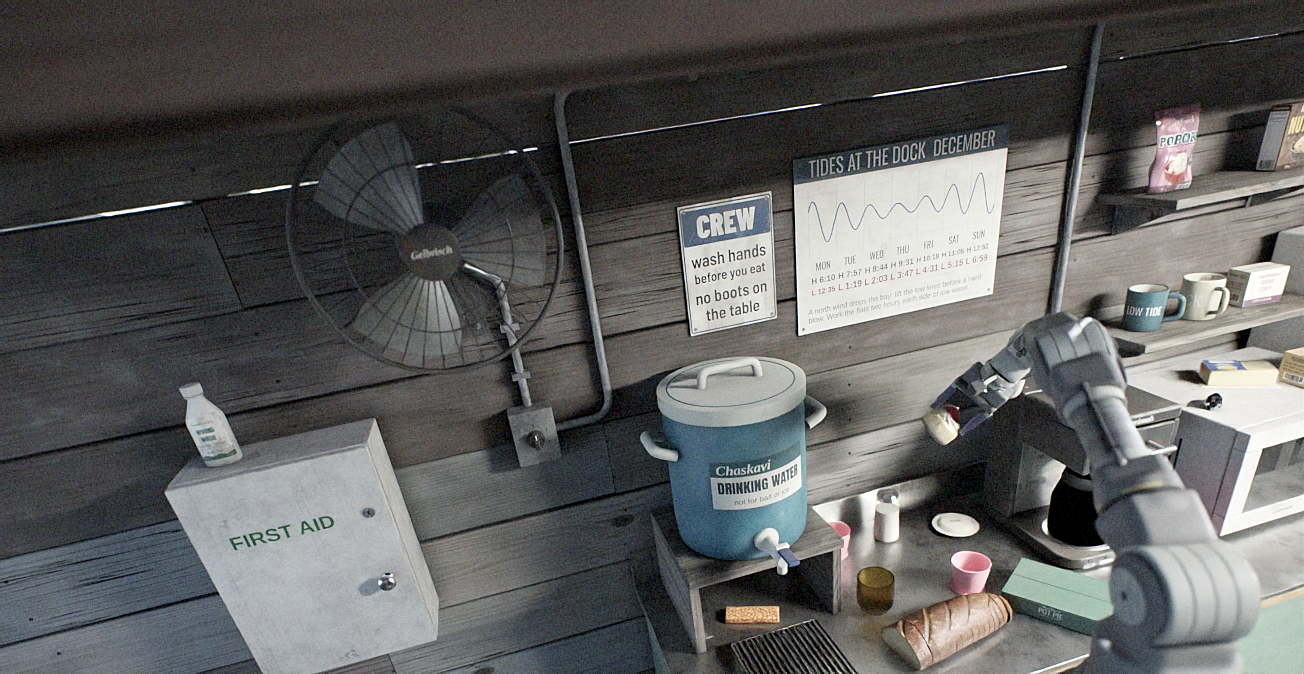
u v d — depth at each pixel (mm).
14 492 1230
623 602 1698
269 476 1187
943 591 1497
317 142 933
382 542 1296
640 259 1346
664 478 1576
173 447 1268
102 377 1189
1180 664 757
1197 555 739
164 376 1213
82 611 1354
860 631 1421
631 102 1222
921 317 1572
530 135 1202
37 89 275
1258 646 1474
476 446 1422
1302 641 1513
